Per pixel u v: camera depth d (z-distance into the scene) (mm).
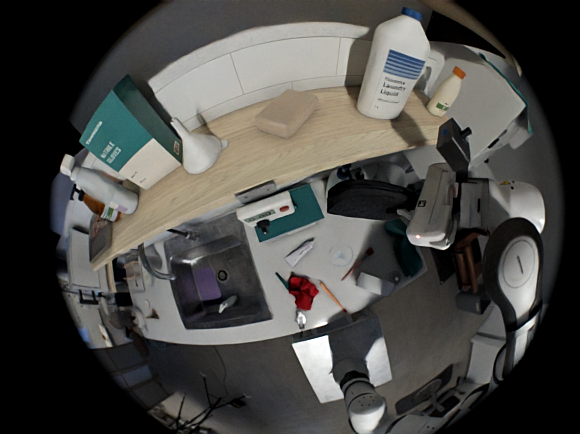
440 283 1359
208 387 912
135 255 616
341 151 232
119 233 192
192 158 204
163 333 483
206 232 667
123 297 524
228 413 715
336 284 606
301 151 232
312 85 275
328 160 227
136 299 525
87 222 179
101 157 86
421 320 1248
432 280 1384
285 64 209
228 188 216
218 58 148
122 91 55
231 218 686
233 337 526
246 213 238
